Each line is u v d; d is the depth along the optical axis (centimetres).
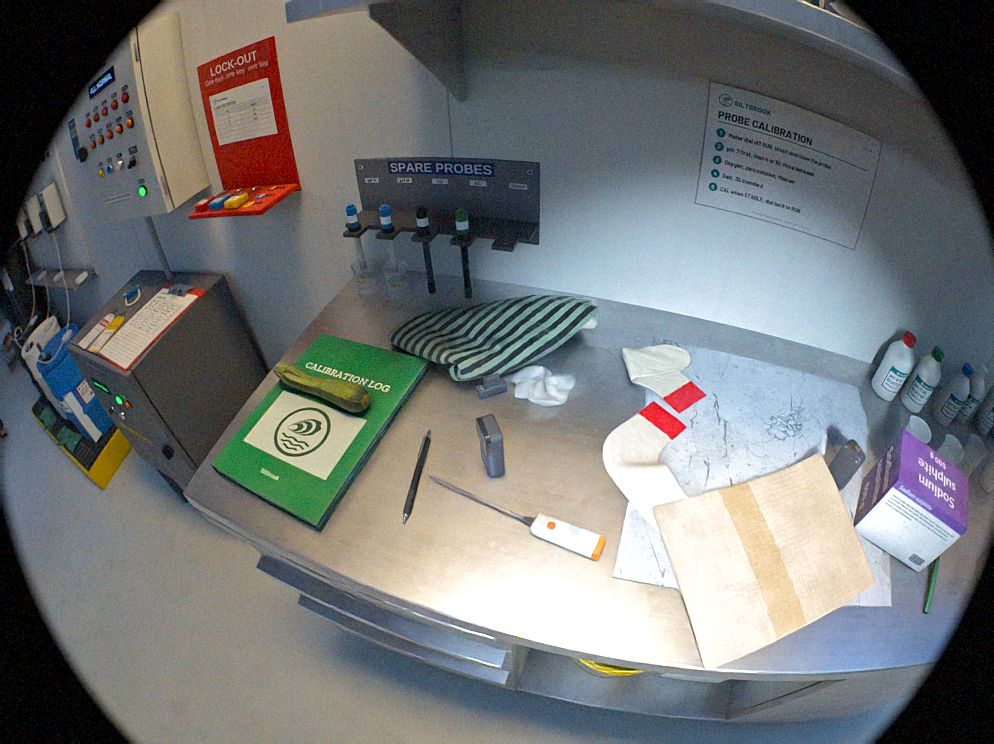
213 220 98.4
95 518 144.4
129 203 81.1
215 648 114.8
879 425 59.8
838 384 66.5
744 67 46.7
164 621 118.1
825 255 61.6
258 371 129.8
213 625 120.7
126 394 89.6
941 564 40.0
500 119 65.5
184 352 98.8
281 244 98.0
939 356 52.8
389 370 69.4
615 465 58.3
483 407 66.5
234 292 115.9
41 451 169.5
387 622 68.0
